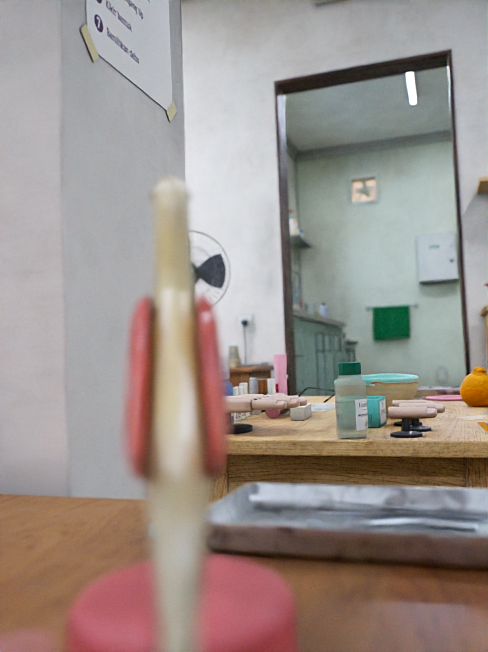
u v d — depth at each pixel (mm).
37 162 595
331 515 430
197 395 213
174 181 267
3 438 594
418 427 894
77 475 582
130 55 729
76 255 600
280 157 3378
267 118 3409
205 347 224
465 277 3052
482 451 776
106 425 636
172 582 141
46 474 577
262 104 3422
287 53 3389
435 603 284
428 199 6173
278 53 3405
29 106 601
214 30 3532
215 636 198
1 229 605
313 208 6536
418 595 294
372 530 335
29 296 591
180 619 132
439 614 272
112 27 691
